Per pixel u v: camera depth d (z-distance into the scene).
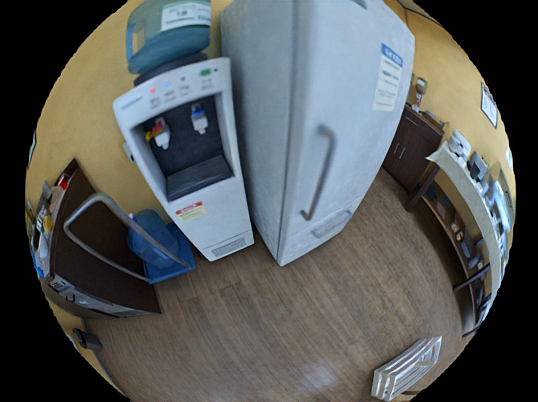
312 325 0.699
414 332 0.457
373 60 0.178
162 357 0.432
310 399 0.290
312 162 0.336
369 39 0.132
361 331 0.618
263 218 0.790
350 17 0.089
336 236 1.068
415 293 0.686
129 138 0.265
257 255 0.993
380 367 0.351
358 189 0.616
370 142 0.398
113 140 0.434
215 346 0.592
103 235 0.473
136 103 0.216
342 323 0.682
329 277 0.889
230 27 0.269
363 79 0.214
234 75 0.422
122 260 0.575
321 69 0.177
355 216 1.167
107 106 0.302
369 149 0.424
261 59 0.258
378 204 1.239
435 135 0.730
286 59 0.201
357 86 0.225
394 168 1.367
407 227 1.072
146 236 0.431
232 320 0.721
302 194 0.410
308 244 0.808
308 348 0.597
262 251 1.010
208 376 0.419
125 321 0.521
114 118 0.371
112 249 0.517
